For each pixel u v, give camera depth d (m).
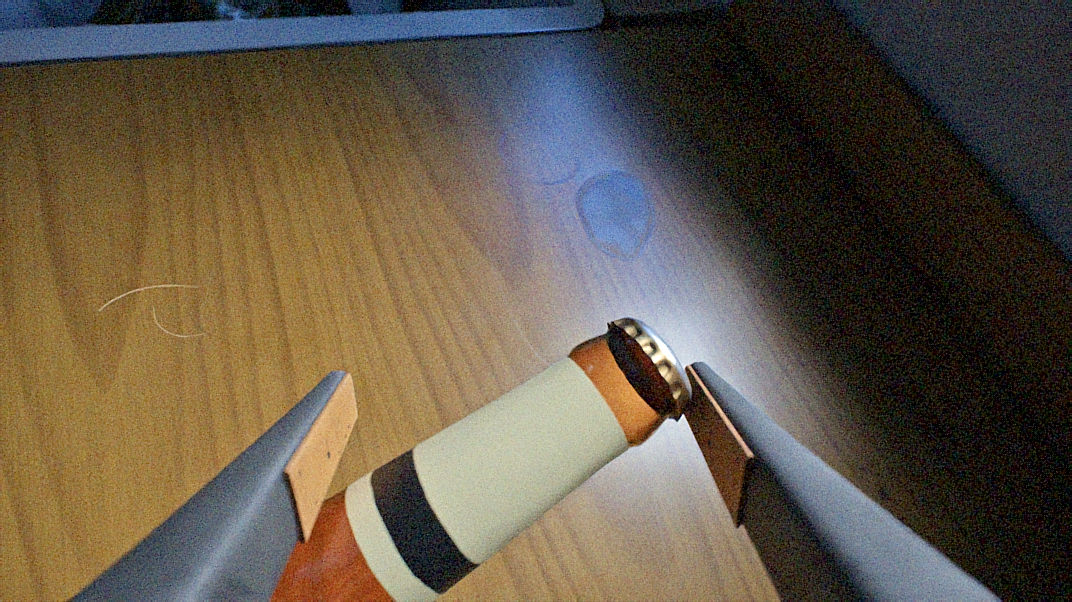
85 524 0.210
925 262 0.382
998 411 0.345
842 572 0.065
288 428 0.095
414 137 0.342
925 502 0.301
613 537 0.253
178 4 0.593
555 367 0.111
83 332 0.243
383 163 0.327
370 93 0.352
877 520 0.072
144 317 0.252
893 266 0.388
